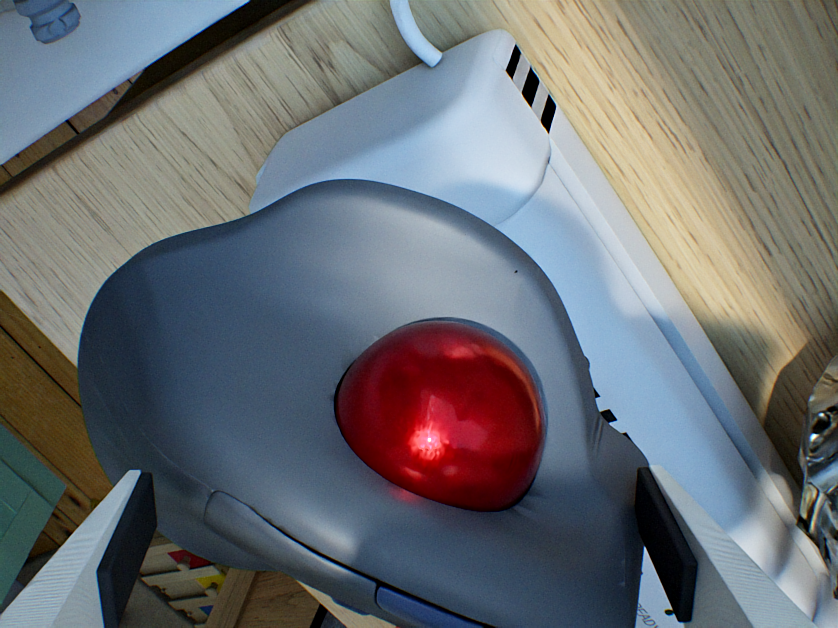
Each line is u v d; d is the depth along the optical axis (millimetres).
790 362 447
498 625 151
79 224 496
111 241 499
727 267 423
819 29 348
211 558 224
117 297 194
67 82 422
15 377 1885
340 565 154
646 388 391
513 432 164
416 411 161
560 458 179
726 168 394
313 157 376
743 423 440
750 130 381
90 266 513
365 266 184
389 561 152
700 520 156
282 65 412
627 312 385
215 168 454
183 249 190
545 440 180
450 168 341
